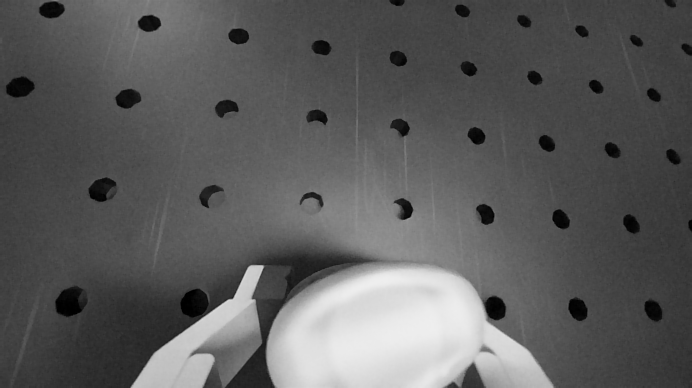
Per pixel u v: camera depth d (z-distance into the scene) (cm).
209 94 14.6
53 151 12.7
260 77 15.3
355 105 15.7
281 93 15.2
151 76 14.4
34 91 13.3
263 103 14.9
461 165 15.7
